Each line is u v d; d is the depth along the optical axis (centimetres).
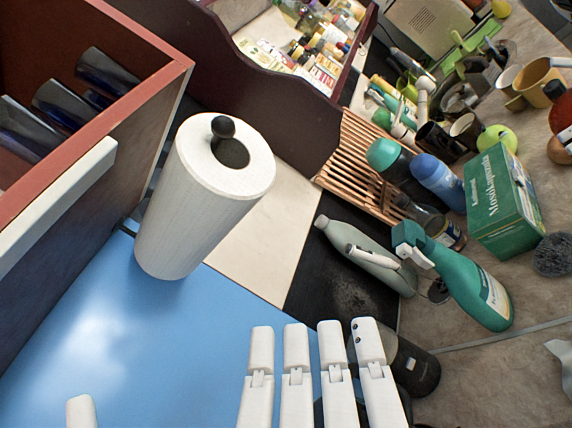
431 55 143.4
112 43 34.7
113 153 25.9
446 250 51.0
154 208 36.6
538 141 66.7
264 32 111.8
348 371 15.7
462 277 50.2
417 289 76.2
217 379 49.8
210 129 31.8
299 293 65.5
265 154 33.9
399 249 47.1
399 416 12.6
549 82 43.7
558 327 42.7
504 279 56.6
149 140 38.2
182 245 37.8
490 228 54.9
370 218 89.3
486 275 52.6
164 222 35.8
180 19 64.0
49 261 30.6
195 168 28.5
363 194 93.1
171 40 68.2
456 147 90.3
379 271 73.5
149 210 38.6
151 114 32.7
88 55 36.9
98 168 24.8
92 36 34.8
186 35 66.3
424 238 50.6
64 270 37.7
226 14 80.2
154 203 36.5
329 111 68.3
